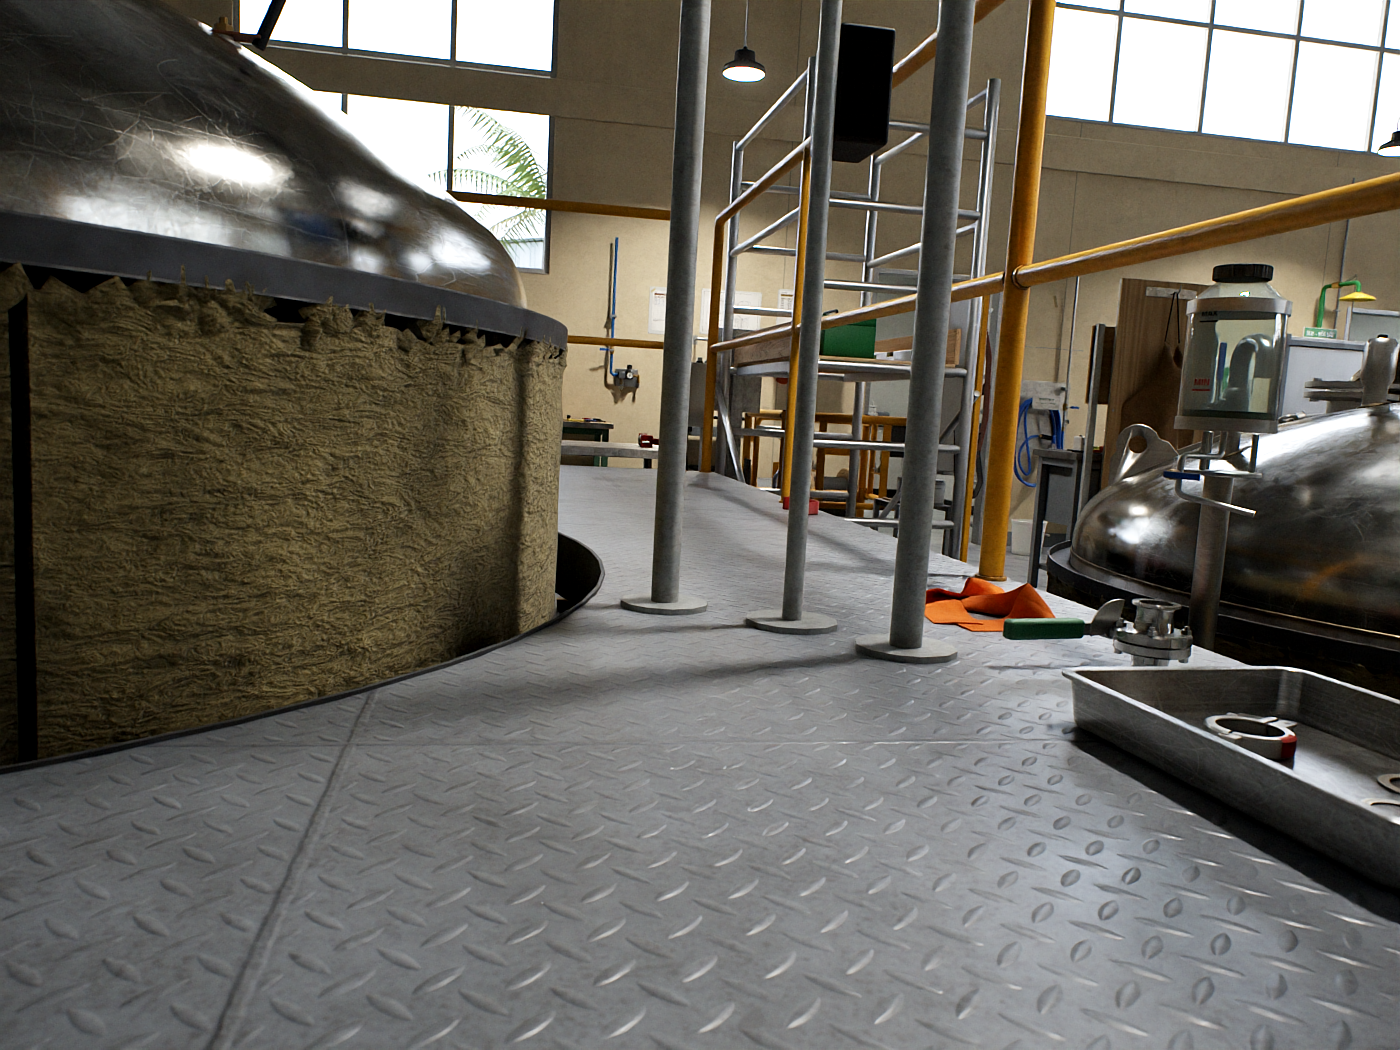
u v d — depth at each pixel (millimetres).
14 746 776
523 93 7450
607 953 517
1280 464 2205
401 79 7294
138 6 1094
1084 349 8496
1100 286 8451
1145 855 673
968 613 1492
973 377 3790
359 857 607
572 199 7624
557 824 670
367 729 837
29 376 755
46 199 802
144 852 598
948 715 969
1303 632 1836
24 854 588
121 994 460
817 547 2137
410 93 7316
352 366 991
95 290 781
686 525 2401
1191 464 2474
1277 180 8589
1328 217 1094
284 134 1034
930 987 502
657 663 1103
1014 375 1774
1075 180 8299
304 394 946
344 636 1015
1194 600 1667
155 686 852
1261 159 8540
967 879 623
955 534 3856
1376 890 640
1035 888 616
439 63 7380
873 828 693
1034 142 1728
